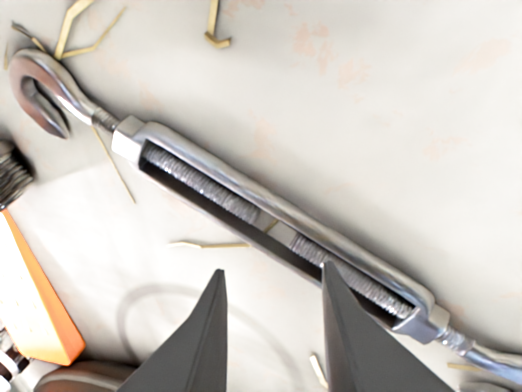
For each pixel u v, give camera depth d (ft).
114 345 1.137
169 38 0.550
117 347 1.137
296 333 0.789
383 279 0.593
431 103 0.464
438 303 0.614
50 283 1.085
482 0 0.395
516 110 0.434
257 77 0.531
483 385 0.649
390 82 0.469
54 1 0.591
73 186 0.813
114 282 0.953
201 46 0.538
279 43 0.495
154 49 0.569
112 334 1.105
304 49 0.487
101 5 0.564
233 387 1.001
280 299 0.753
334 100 0.507
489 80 0.429
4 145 0.790
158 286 0.889
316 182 0.583
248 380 0.955
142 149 0.637
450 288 0.591
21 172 0.797
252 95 0.548
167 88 0.596
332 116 0.519
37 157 0.808
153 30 0.553
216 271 0.503
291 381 0.886
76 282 1.025
